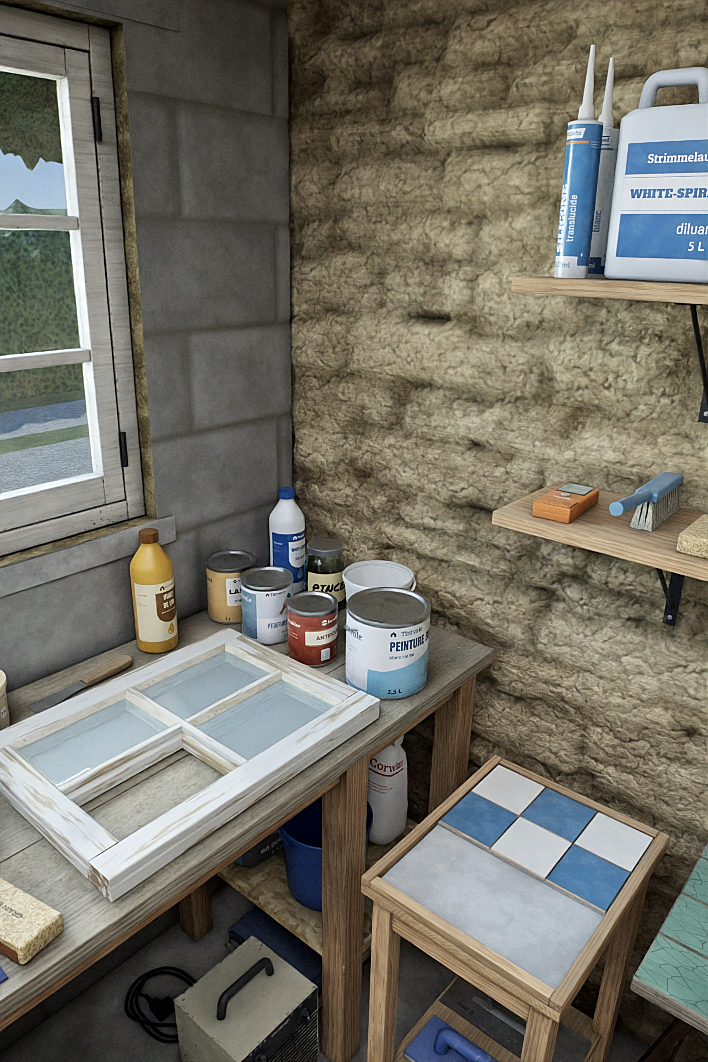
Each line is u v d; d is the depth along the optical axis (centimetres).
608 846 124.9
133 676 135.5
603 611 141.4
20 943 82.8
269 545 183.6
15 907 87.6
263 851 167.3
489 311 139.9
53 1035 161.3
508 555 151.6
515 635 154.2
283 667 139.5
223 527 170.4
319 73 151.2
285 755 115.1
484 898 115.7
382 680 135.4
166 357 147.7
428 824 129.2
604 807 133.6
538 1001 99.7
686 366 119.6
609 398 129.0
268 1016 140.2
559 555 144.1
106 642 152.9
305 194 160.1
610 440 130.2
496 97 128.5
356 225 153.9
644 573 133.9
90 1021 164.8
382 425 164.6
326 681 135.2
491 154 132.1
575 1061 137.0
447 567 163.4
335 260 159.1
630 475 130.8
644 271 103.0
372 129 145.9
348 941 143.7
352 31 144.6
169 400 150.7
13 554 136.5
